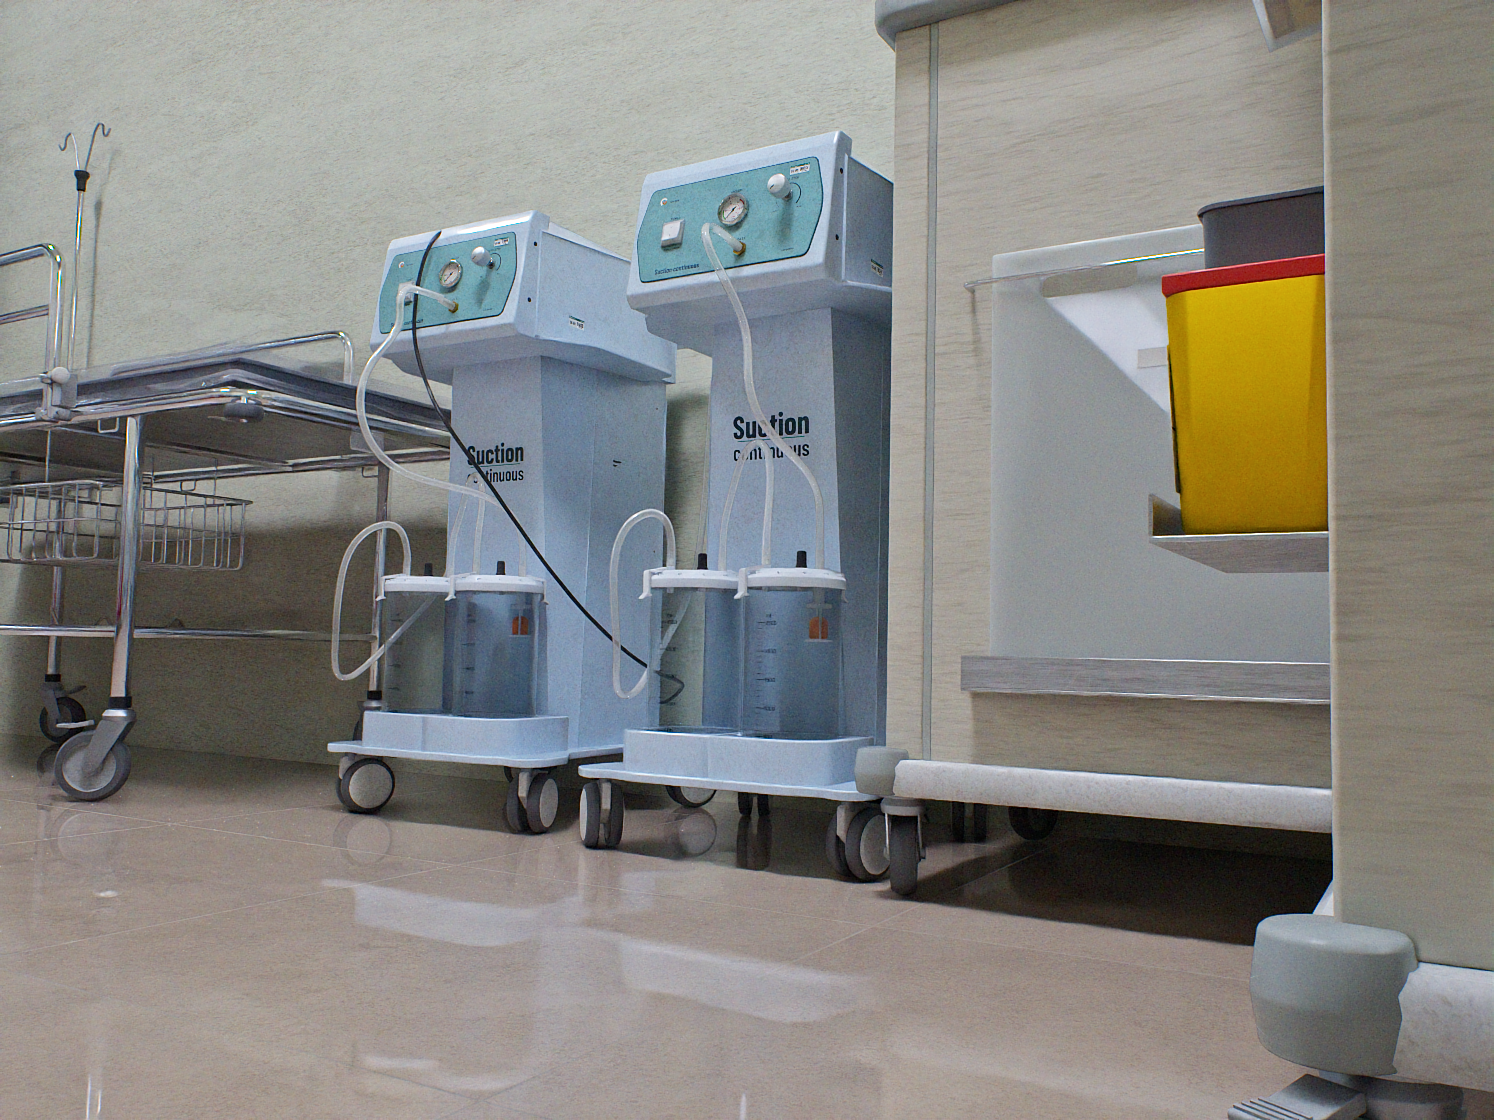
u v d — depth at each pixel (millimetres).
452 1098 775
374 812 2067
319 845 1722
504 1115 749
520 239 1949
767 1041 902
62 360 3541
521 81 2703
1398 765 518
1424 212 528
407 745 1959
